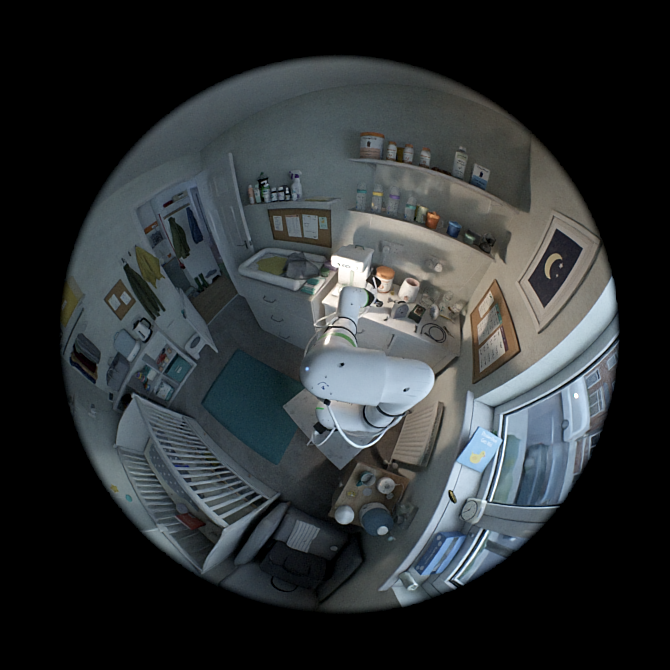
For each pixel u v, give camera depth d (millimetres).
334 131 506
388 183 709
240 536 392
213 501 521
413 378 304
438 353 991
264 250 1425
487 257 603
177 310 1480
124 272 626
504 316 530
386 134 446
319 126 486
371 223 975
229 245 1560
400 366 319
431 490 490
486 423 517
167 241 1799
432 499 435
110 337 598
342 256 901
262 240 1494
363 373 303
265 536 412
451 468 435
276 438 1297
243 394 1525
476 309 845
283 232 1308
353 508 617
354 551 418
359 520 563
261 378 1645
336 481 1094
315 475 1123
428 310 1094
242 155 724
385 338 1123
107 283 447
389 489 640
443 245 853
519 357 383
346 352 330
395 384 304
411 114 276
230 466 946
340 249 956
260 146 651
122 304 701
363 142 461
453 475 410
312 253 1396
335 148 612
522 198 302
